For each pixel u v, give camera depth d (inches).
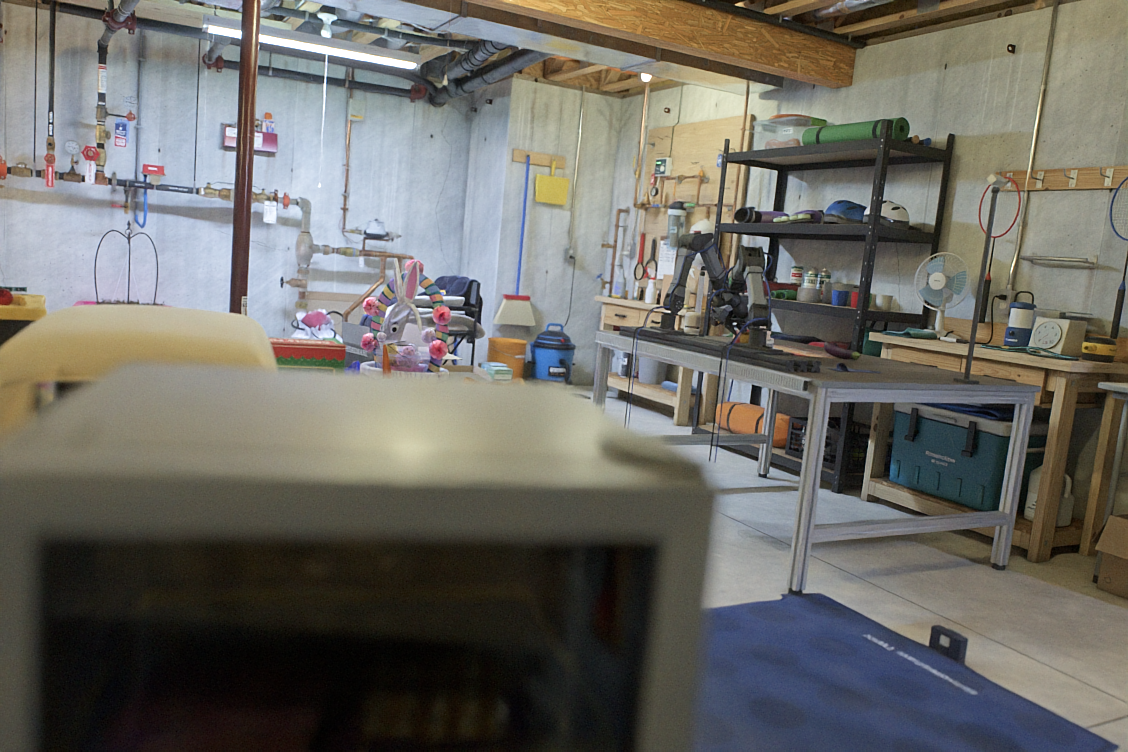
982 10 168.90
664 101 256.41
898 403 161.97
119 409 27.38
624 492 24.23
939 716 83.01
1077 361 133.73
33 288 236.60
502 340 269.47
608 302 255.23
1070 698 90.92
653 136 258.37
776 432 190.97
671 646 25.33
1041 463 149.47
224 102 251.16
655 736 25.64
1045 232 154.42
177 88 245.06
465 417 31.35
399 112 274.73
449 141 283.66
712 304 149.41
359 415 29.94
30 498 20.48
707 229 225.46
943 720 82.35
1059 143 152.49
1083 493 147.77
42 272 236.98
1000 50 162.64
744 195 224.40
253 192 249.00
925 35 177.21
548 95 265.25
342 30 227.48
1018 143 159.18
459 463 24.96
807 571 113.13
